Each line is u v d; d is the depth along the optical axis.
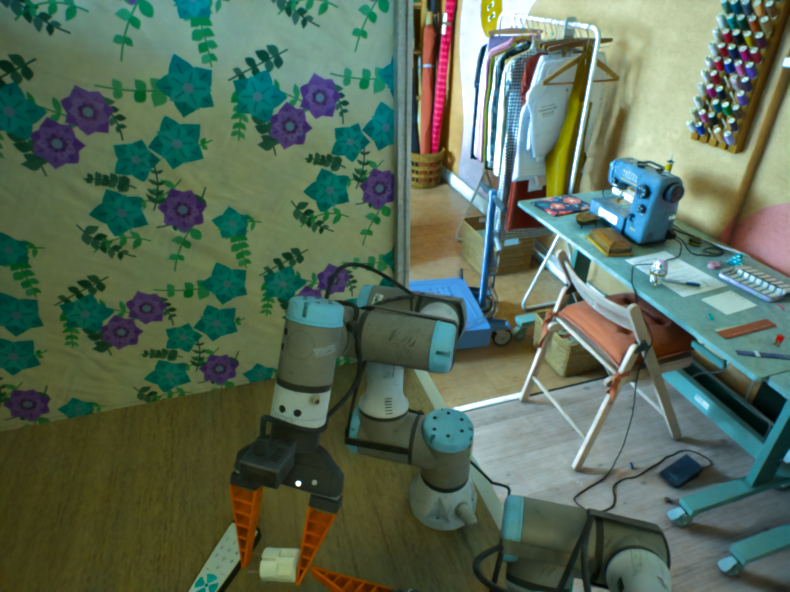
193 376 1.250
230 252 1.121
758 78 1.928
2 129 0.886
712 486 2.063
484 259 2.726
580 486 2.061
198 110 0.963
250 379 1.305
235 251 1.124
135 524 0.975
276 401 0.581
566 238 2.265
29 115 0.888
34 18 0.825
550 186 2.847
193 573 0.896
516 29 3.021
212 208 1.062
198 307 1.163
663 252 2.138
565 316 2.182
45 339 1.094
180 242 1.077
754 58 1.889
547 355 2.703
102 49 0.872
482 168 4.273
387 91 1.051
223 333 1.216
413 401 1.256
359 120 1.063
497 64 2.885
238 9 0.903
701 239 2.189
